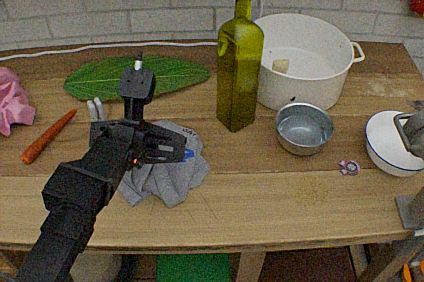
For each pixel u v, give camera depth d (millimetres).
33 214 694
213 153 792
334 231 677
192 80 922
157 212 703
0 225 675
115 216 696
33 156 761
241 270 952
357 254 1324
